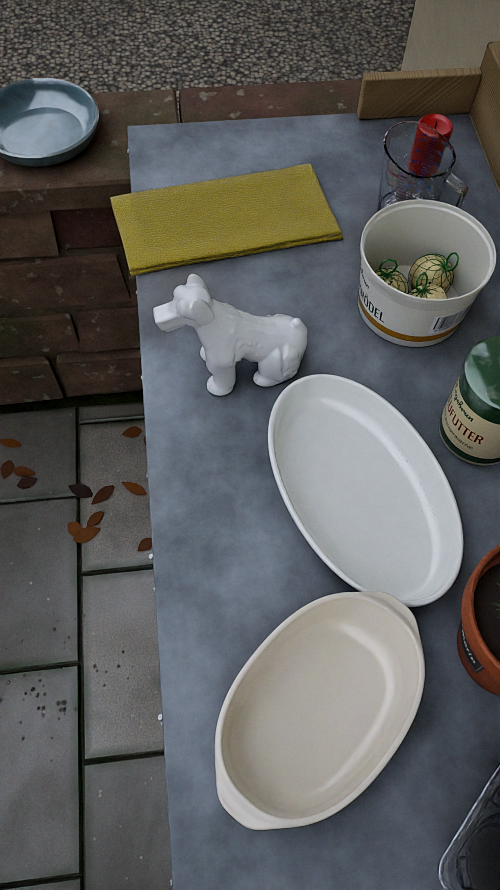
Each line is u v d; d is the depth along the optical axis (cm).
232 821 70.4
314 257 104.3
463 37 148.5
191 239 104.0
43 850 144.4
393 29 273.2
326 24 273.6
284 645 76.4
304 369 95.2
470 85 115.0
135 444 187.4
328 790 70.8
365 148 115.1
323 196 108.4
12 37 265.2
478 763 73.4
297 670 76.4
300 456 88.4
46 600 167.8
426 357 96.6
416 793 72.0
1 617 165.7
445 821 70.9
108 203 133.9
